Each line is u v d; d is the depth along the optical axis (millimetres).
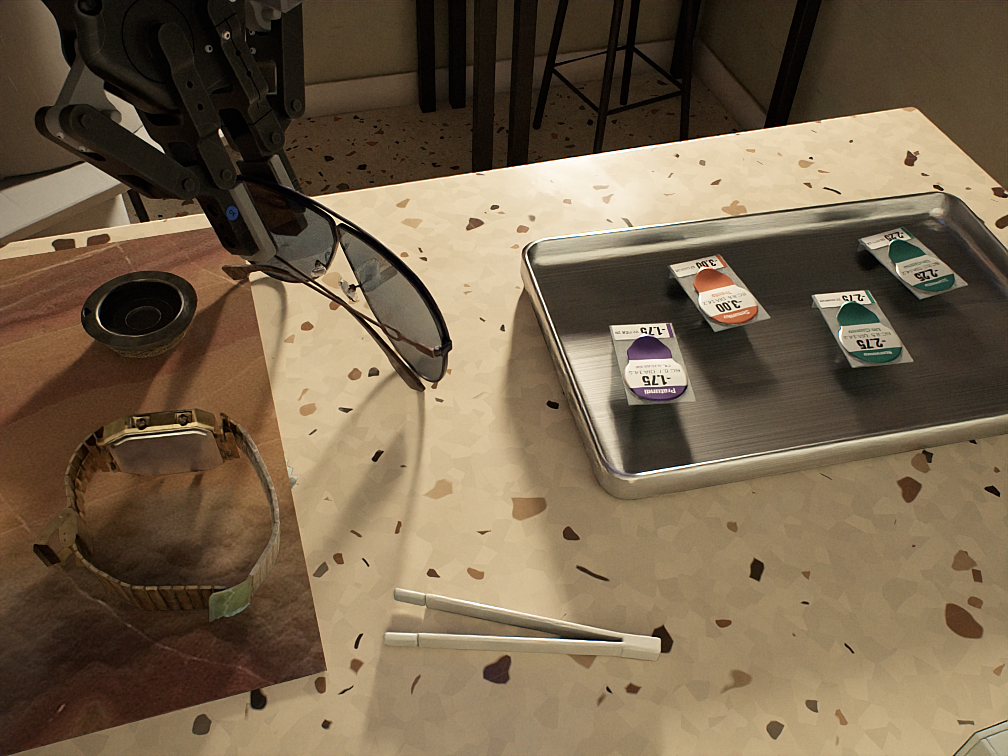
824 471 403
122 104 832
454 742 319
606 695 332
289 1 313
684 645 346
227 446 374
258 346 438
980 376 439
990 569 373
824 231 507
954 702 335
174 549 364
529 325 457
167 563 360
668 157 557
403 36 2096
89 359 429
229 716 322
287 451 400
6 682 326
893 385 433
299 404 417
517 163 1828
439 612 352
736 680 338
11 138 783
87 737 316
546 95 2084
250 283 469
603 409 417
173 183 383
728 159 558
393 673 335
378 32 2073
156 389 418
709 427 412
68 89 356
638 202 526
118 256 477
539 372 436
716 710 330
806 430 413
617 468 395
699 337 450
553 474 397
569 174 541
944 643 351
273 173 423
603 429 409
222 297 460
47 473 386
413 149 2091
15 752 311
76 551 340
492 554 369
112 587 340
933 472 405
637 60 2310
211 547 365
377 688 331
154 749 314
